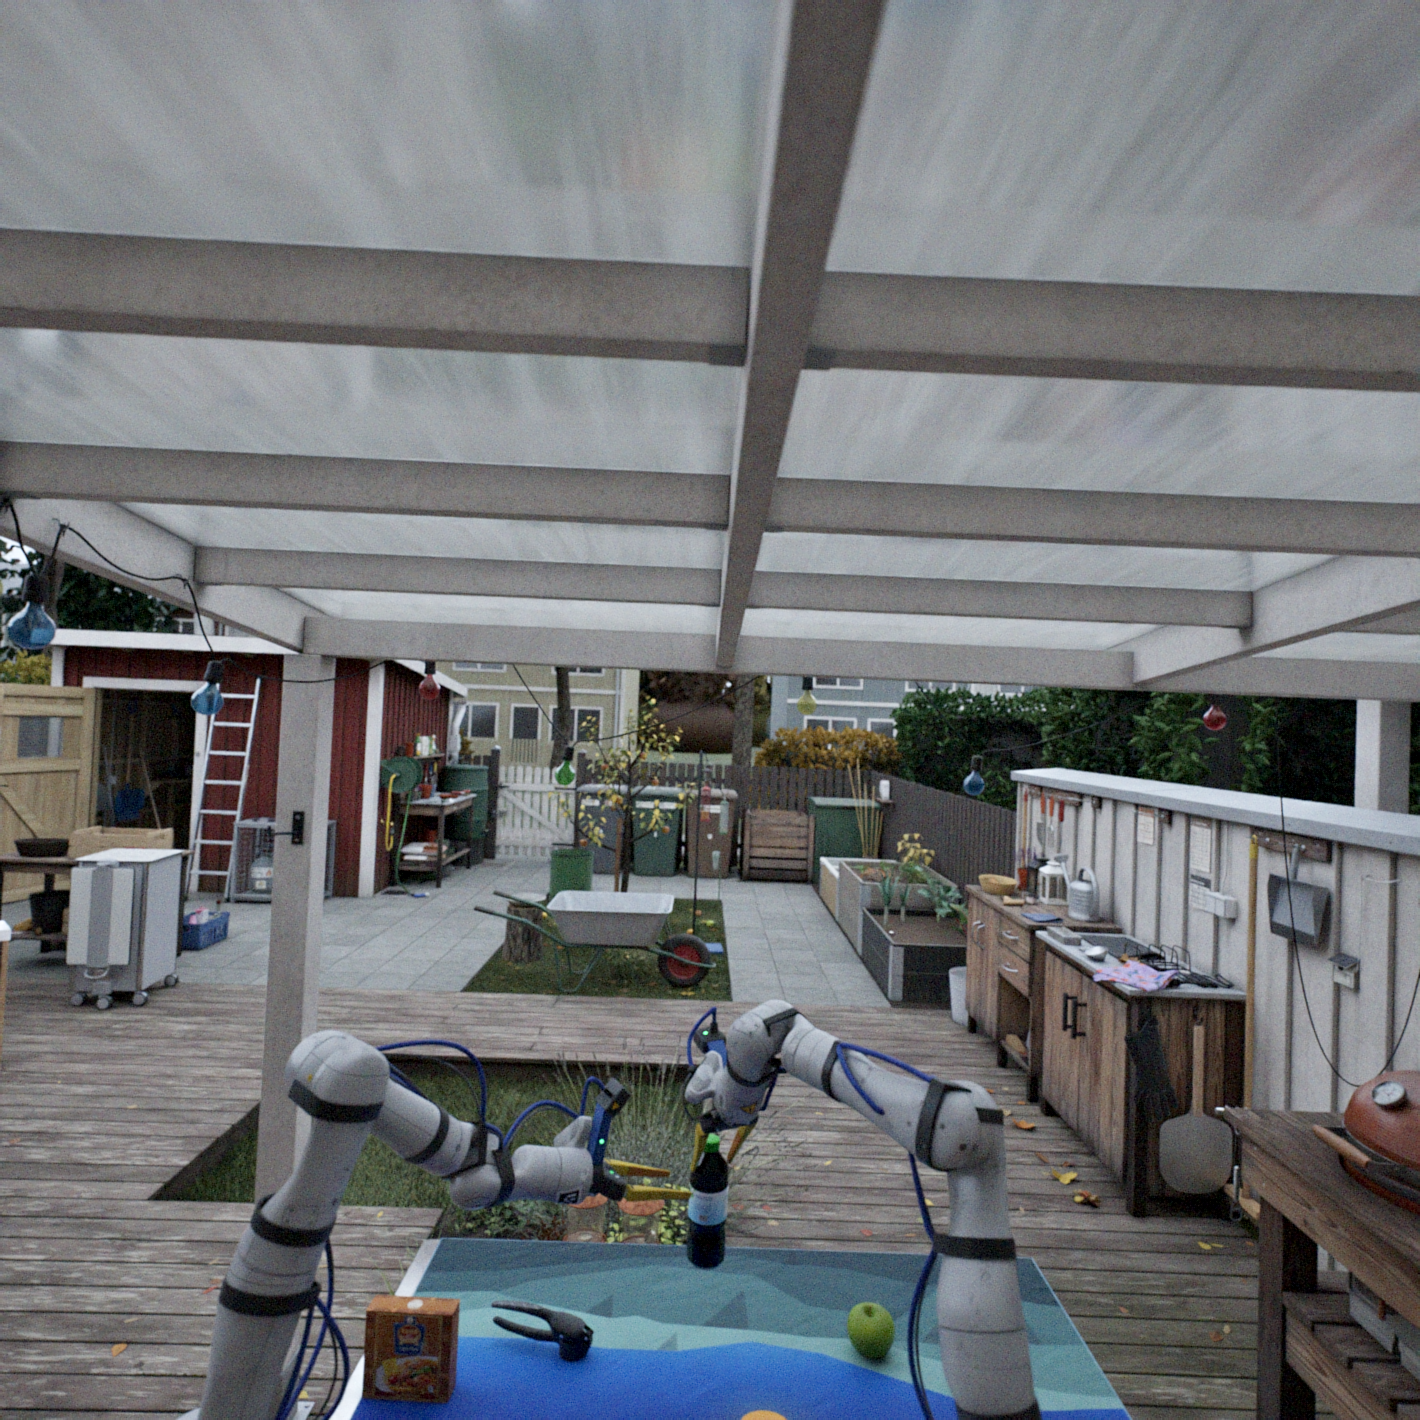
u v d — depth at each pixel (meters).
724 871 10.507
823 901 9.415
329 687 2.354
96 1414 2.326
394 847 9.302
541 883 9.781
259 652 8.441
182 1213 3.236
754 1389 1.376
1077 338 0.812
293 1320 1.000
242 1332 0.967
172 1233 3.114
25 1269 2.897
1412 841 2.678
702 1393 1.364
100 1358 2.521
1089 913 4.603
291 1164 2.266
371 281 0.804
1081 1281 3.046
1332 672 2.333
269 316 0.802
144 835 6.292
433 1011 5.487
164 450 1.297
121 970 5.391
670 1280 1.632
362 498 1.300
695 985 6.339
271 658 8.746
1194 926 3.931
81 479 1.295
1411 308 0.817
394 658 2.324
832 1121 4.185
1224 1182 3.452
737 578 1.433
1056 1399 1.384
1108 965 3.824
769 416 0.845
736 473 1.025
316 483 1.299
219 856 8.687
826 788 11.353
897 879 7.186
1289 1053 3.275
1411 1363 1.913
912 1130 1.019
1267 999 3.385
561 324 0.806
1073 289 0.813
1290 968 3.282
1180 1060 3.490
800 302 0.655
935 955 6.090
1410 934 2.756
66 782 8.408
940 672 2.319
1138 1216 3.467
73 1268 2.909
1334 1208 1.975
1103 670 2.325
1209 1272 3.132
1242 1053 3.525
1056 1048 4.194
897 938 6.448
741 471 0.983
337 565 1.806
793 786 11.348
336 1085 1.015
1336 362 0.815
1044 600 1.825
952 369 0.845
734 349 0.815
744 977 6.485
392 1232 3.164
